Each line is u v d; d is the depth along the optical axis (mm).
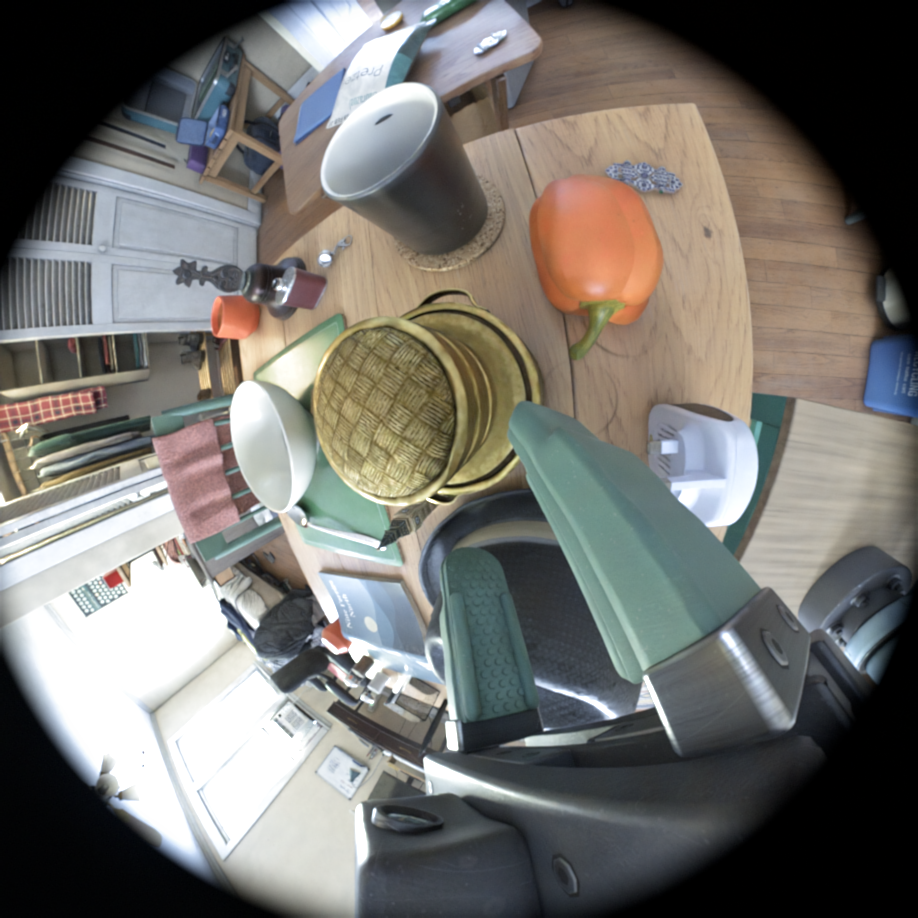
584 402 164
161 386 1141
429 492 82
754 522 158
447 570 101
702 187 68
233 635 2630
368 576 331
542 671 101
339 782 1130
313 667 1248
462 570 102
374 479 82
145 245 528
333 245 196
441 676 149
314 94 165
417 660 302
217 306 229
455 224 121
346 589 354
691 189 73
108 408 801
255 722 1542
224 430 525
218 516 463
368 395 71
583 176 69
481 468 125
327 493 297
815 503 111
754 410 168
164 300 715
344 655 1466
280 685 1047
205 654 2129
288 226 1001
